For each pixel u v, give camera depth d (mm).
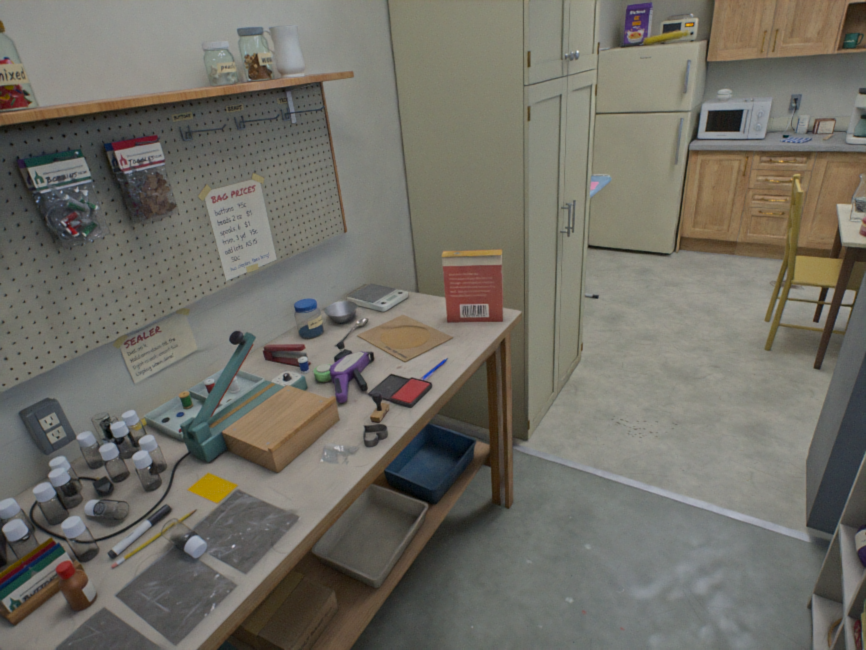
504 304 2299
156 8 1293
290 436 1221
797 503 2117
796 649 1629
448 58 1950
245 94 1501
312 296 1937
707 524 2065
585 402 2819
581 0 2143
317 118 1749
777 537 1986
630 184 4392
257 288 1714
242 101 1497
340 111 1888
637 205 4436
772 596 1785
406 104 2123
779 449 2390
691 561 1928
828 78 4005
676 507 2151
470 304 1762
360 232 2104
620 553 1983
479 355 1598
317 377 1522
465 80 1952
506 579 1927
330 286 2011
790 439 2441
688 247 4560
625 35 4255
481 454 2120
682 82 3889
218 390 1274
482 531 2127
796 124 4124
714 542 1990
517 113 1905
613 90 4151
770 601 1770
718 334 3319
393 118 2151
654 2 4363
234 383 1509
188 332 1525
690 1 4237
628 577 1893
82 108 1044
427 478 2023
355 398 1451
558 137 2202
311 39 1718
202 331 1568
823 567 1645
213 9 1417
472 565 1991
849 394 1749
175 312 1483
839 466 1850
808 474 2176
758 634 1679
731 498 2167
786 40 3795
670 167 4178
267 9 1558
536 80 1891
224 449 1287
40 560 967
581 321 3019
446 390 1456
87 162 1189
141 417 1453
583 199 2656
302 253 1856
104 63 1218
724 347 3180
